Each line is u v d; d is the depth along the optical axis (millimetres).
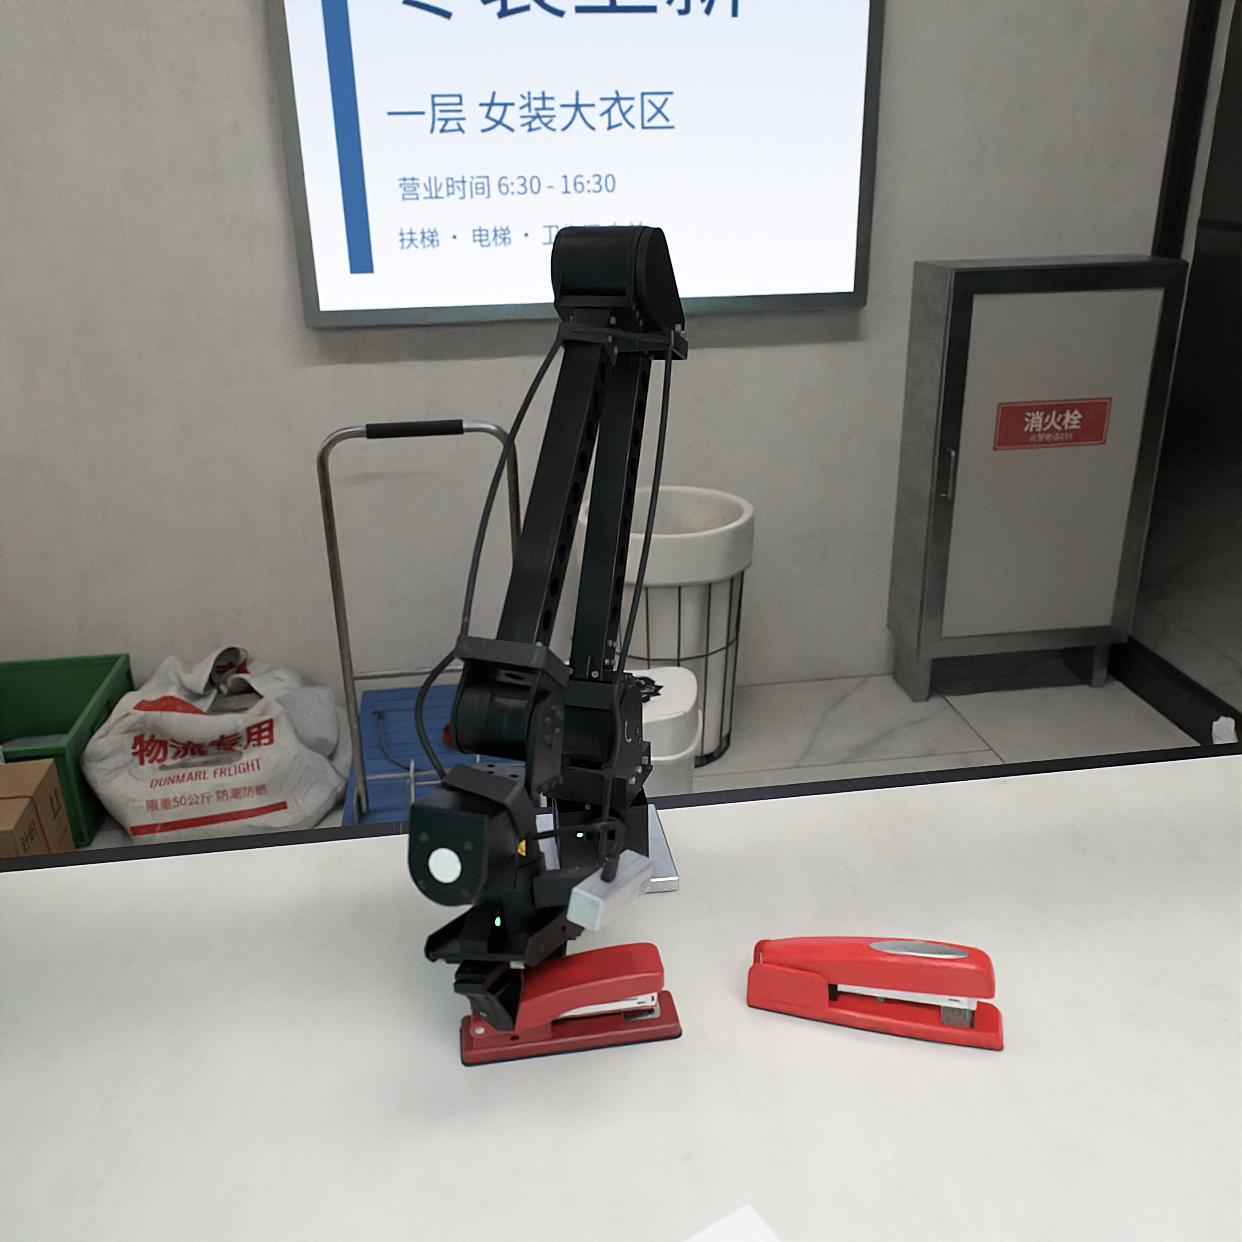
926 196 2782
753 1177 756
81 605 2864
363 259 2586
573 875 824
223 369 2700
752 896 1043
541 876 839
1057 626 3025
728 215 2663
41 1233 727
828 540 3089
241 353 2692
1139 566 2986
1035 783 1219
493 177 2560
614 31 2483
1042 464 2842
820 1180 753
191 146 2514
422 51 2445
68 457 2725
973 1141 780
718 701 2768
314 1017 906
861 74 2589
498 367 2790
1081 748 2847
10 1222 735
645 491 2866
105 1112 819
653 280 933
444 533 2928
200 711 2520
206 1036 889
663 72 2528
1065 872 1068
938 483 2815
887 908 1023
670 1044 871
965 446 2794
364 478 2845
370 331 2715
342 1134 796
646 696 2175
